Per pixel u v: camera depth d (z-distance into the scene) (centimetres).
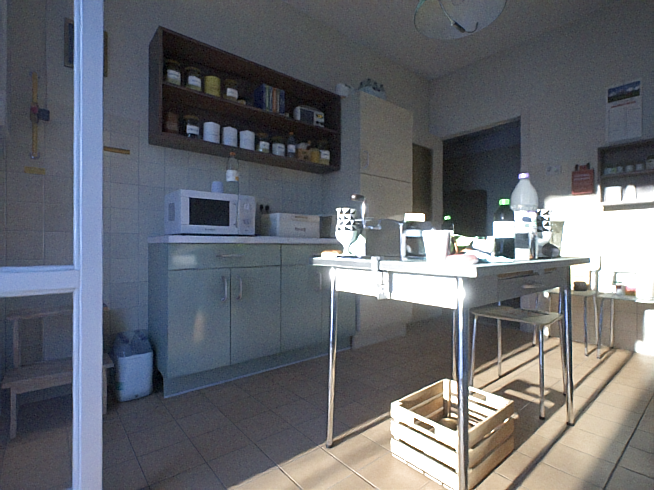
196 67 228.1
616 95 274.2
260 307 212.0
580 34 294.2
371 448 138.0
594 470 124.9
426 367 229.6
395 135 292.0
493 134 599.1
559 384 202.2
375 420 160.0
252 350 208.5
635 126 265.1
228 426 154.3
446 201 666.5
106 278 197.9
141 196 209.6
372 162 273.4
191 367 184.9
